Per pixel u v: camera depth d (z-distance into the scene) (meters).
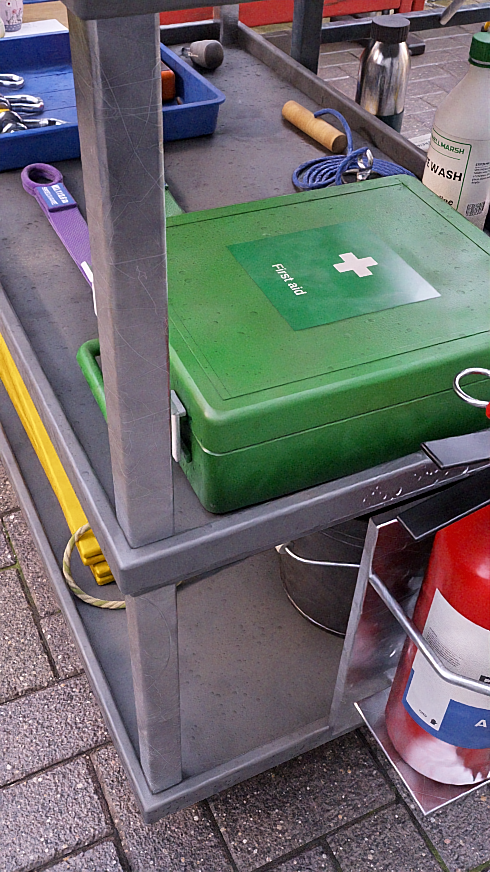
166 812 0.759
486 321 0.599
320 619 0.895
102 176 0.357
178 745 0.714
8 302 0.709
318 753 0.992
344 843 0.918
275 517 0.547
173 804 0.755
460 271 0.646
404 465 0.582
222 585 0.953
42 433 1.050
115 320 0.407
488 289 0.629
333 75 2.572
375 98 1.333
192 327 0.581
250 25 2.555
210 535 0.531
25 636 1.094
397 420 0.586
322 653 0.893
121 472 0.484
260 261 0.646
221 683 0.863
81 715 1.015
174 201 0.885
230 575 0.963
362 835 0.924
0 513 1.249
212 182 0.933
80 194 0.903
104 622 0.912
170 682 0.643
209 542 0.532
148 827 0.922
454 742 0.654
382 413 0.574
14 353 0.674
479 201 0.810
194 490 0.583
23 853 0.898
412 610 0.708
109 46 0.323
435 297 0.619
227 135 1.024
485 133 0.761
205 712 0.839
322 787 0.962
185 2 0.320
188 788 0.757
